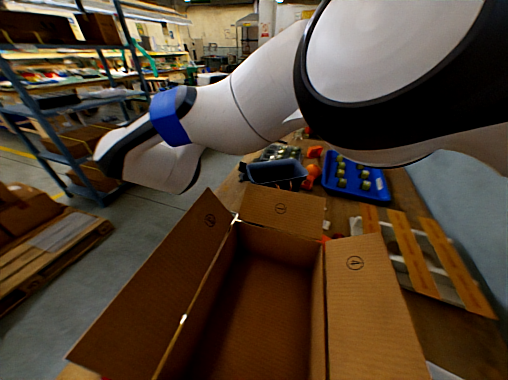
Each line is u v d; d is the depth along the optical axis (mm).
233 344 371
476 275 498
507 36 71
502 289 436
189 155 379
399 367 218
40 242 1357
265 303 427
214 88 239
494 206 492
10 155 2605
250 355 359
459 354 375
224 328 391
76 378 344
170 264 303
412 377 207
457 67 76
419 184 809
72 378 344
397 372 216
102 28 1557
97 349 215
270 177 722
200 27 9137
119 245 1468
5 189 1300
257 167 685
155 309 269
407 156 148
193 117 236
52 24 1482
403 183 821
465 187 588
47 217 1499
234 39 8889
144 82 1908
